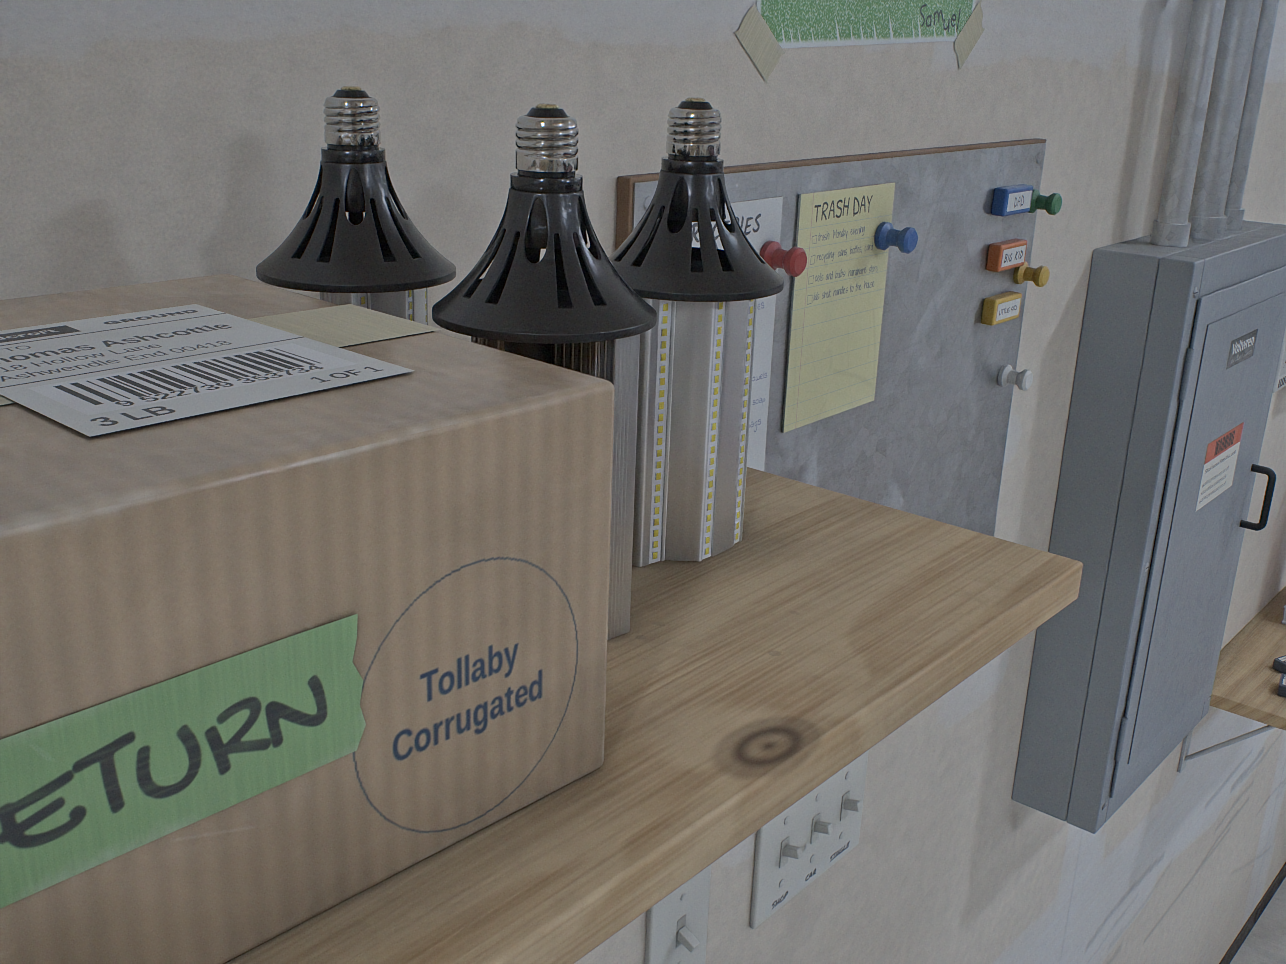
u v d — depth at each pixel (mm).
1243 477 1507
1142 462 1284
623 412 448
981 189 1033
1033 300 1191
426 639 324
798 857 1048
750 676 450
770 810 396
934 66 955
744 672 453
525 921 324
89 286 506
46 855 262
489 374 353
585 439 348
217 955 301
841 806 1123
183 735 279
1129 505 1303
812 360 897
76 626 255
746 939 1061
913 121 951
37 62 471
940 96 972
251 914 305
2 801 253
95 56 486
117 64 493
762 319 839
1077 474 1331
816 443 932
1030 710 1429
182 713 277
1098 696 1373
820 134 864
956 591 526
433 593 322
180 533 267
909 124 948
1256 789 2579
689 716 423
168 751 277
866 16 871
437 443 311
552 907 329
